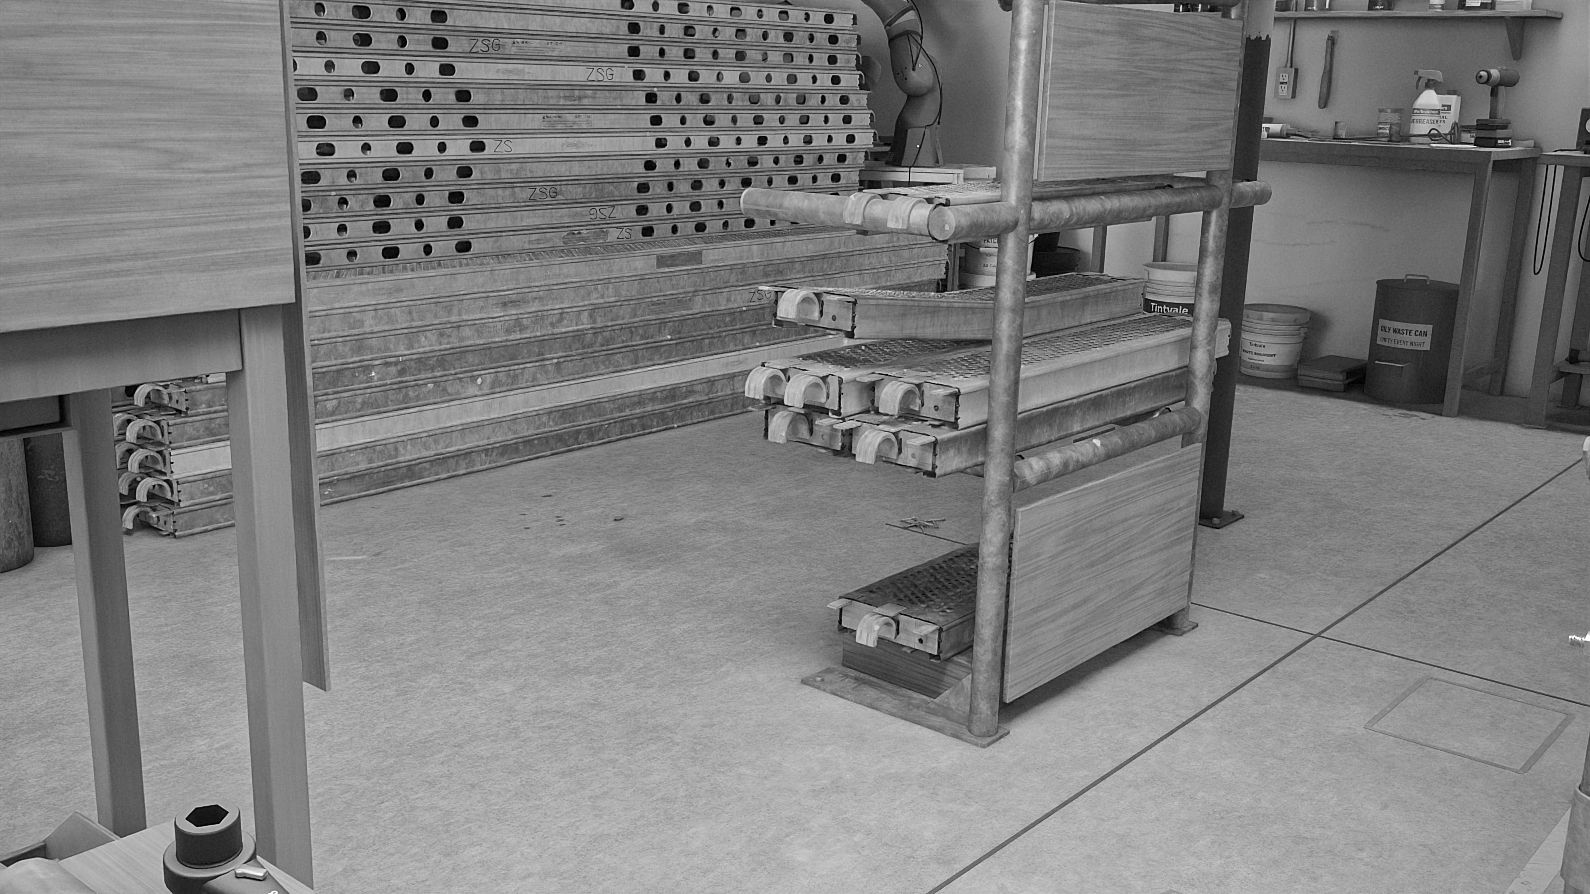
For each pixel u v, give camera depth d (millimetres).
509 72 4326
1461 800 2379
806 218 2366
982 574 2473
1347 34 5756
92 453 1637
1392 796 2385
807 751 2481
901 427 2392
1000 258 2348
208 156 1295
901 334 2536
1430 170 5645
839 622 2763
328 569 3302
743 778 2380
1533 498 4172
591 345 4365
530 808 2264
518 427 4209
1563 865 1567
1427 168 5101
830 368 2485
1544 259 5445
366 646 2873
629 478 4107
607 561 3409
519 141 4397
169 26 1249
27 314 1203
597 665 2813
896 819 2263
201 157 1290
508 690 2689
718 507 3857
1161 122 2594
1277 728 2625
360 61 3951
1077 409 2677
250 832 2171
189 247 1296
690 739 2513
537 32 4375
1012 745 2526
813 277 5086
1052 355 2665
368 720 2551
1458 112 5470
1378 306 5451
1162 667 2884
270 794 1481
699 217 5029
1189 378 2960
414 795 2294
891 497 3995
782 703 2667
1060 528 2577
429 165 4174
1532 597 3349
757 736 2532
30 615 2983
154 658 2788
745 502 3909
